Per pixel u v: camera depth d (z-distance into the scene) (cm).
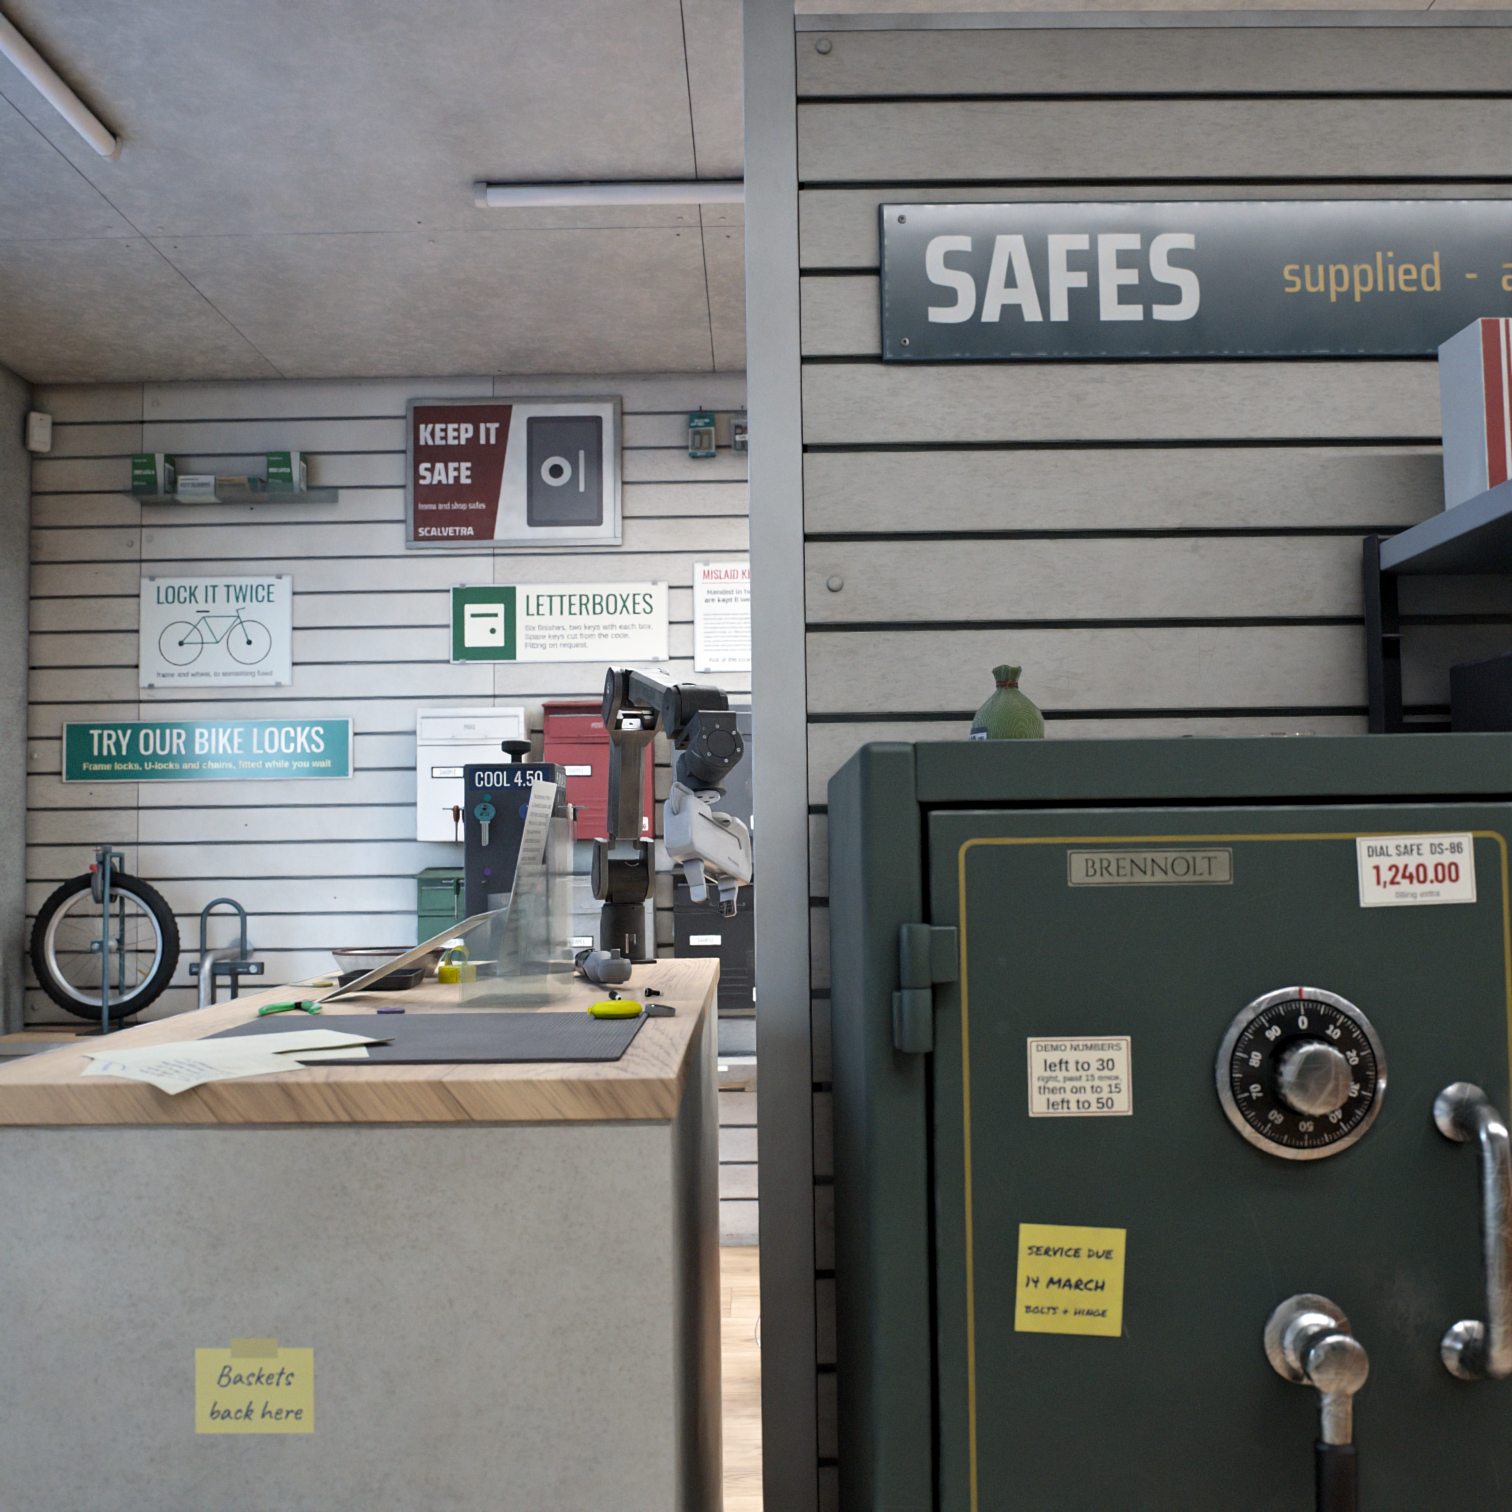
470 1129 107.7
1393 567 157.8
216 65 255.6
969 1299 107.4
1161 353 165.7
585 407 424.7
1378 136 168.1
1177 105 168.3
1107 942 108.8
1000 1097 108.2
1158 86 168.4
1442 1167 107.9
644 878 218.9
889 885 109.1
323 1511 106.2
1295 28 168.8
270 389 426.1
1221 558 165.4
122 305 366.4
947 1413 107.0
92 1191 107.5
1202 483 165.9
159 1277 107.2
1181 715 165.5
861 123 168.3
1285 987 108.6
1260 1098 107.2
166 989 416.6
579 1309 107.0
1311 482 165.8
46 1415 106.6
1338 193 167.7
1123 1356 107.2
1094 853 109.1
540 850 167.6
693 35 249.0
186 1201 107.5
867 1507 111.3
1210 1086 108.2
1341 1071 104.6
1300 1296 107.1
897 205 166.7
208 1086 107.5
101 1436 106.5
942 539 166.6
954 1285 107.5
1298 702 164.5
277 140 283.2
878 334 166.9
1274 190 167.7
